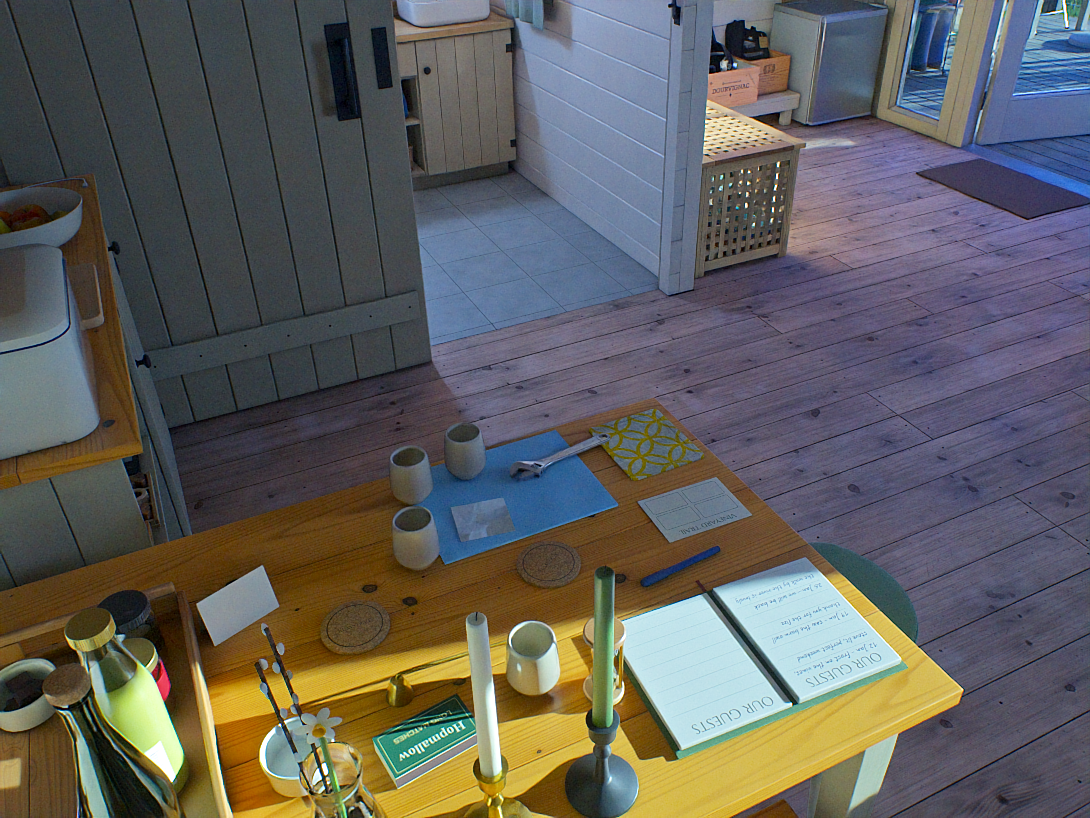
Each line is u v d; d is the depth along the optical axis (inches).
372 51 103.96
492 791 36.59
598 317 138.66
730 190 142.90
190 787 41.18
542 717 44.17
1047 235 159.01
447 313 141.02
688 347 130.63
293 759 42.29
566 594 50.87
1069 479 103.91
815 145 201.64
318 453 111.86
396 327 123.45
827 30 198.33
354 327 119.93
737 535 54.50
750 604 49.15
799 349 129.26
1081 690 79.97
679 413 116.92
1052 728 76.86
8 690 45.38
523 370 126.57
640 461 60.55
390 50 104.77
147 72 95.33
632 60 139.13
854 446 110.13
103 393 58.52
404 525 53.01
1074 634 85.17
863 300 141.02
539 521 55.77
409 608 50.31
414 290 121.79
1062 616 87.03
